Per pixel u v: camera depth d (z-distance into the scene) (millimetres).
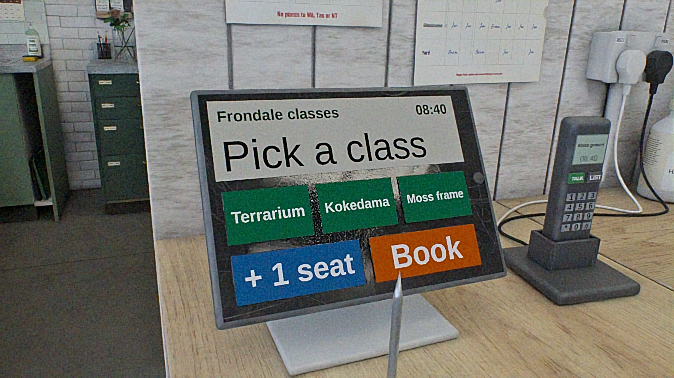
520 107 740
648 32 735
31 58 2878
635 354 410
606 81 735
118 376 1679
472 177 441
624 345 421
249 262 358
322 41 600
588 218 517
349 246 386
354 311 445
